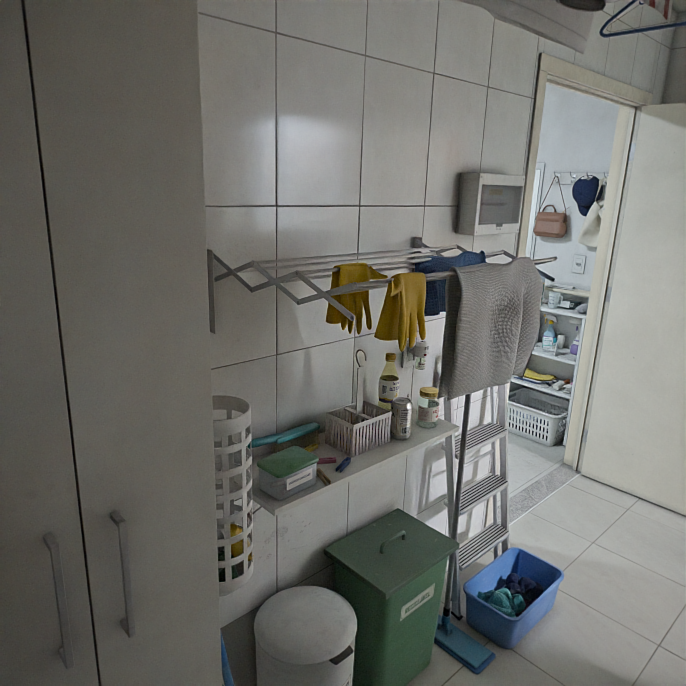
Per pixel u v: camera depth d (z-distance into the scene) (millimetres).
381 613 1708
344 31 1452
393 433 1695
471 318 1203
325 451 1612
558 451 3696
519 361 1424
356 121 1549
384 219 1714
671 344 2900
